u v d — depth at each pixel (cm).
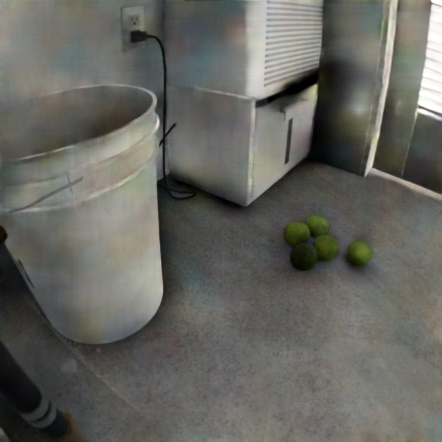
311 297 65.8
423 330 57.3
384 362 52.7
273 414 46.6
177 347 56.7
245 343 57.6
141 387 50.1
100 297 48.9
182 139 85.9
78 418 44.3
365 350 55.1
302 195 95.3
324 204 91.9
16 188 33.9
